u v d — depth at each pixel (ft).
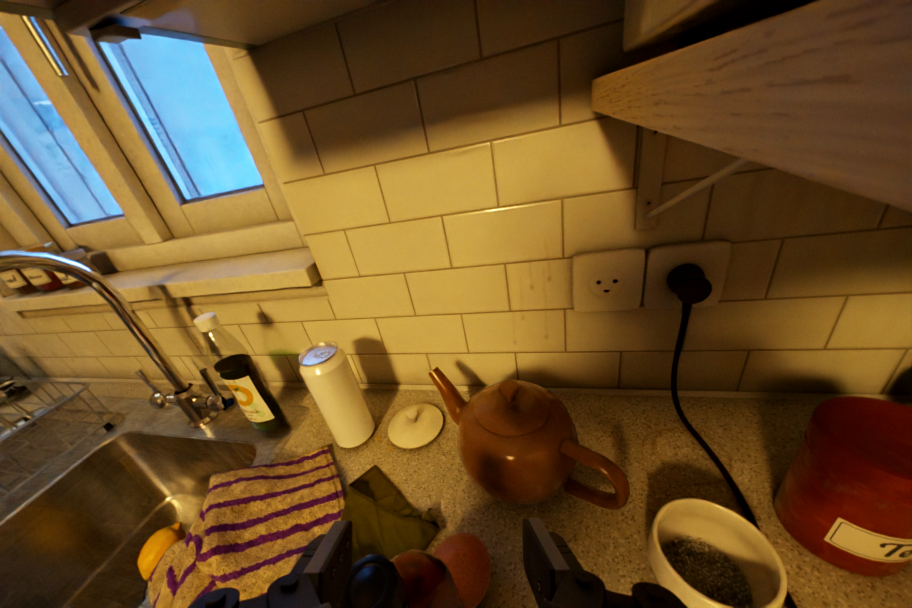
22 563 1.852
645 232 1.312
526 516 1.298
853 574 0.980
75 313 2.619
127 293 2.176
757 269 1.285
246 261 2.108
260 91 1.386
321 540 0.445
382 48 1.206
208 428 2.121
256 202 2.145
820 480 0.948
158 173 2.211
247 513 1.384
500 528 1.280
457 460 1.571
